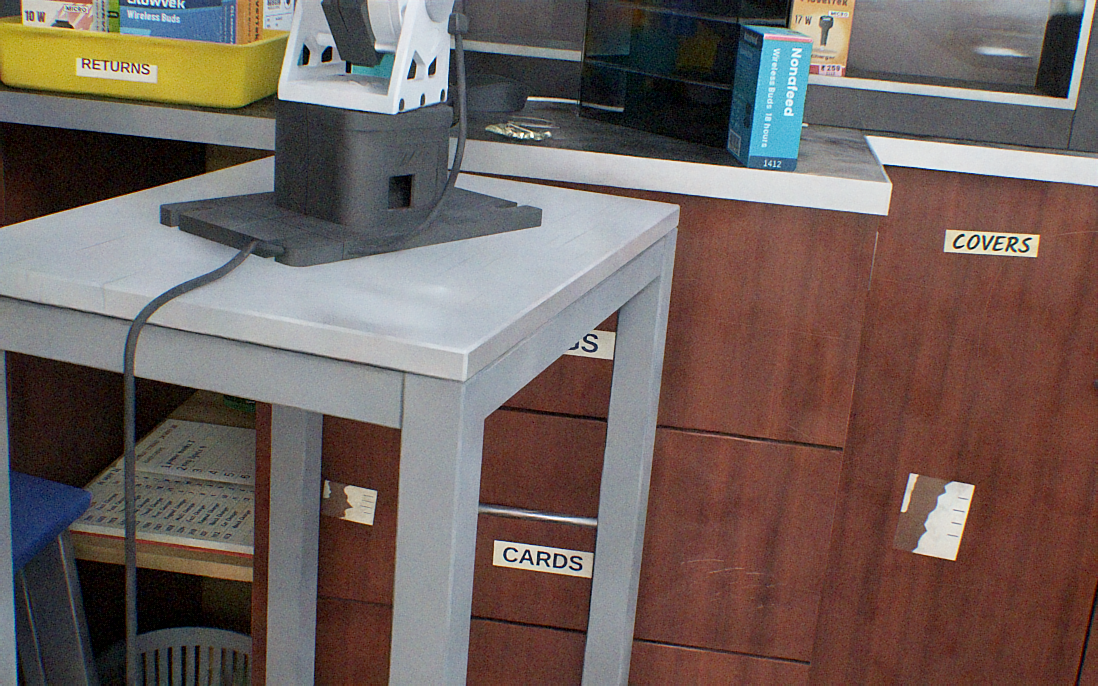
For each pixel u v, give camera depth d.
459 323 0.698
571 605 1.289
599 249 0.876
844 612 1.550
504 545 1.279
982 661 1.546
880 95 1.416
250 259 0.782
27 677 1.327
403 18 0.826
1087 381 1.442
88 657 1.322
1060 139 1.406
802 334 1.189
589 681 1.128
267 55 1.260
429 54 0.852
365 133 0.820
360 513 1.288
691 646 1.290
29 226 0.812
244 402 1.747
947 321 1.443
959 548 1.512
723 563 1.258
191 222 0.824
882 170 1.190
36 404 1.373
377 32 0.832
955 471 1.487
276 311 0.692
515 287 0.773
